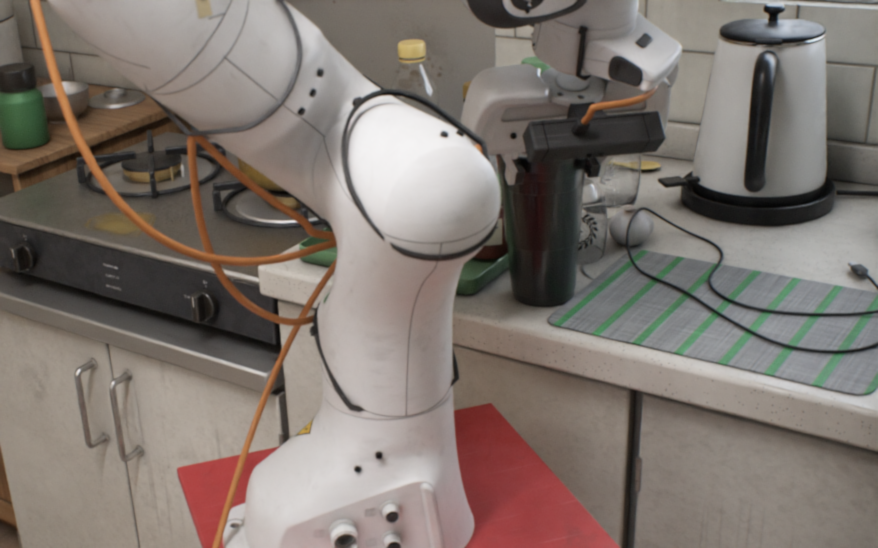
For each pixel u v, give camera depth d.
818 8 1.491
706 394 1.127
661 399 1.184
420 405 0.960
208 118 0.825
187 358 1.588
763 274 1.301
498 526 1.054
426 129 0.837
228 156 1.974
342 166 0.854
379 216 0.824
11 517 2.358
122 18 0.765
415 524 0.989
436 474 0.983
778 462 1.130
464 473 1.134
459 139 0.835
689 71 1.623
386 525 0.987
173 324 1.661
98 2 0.760
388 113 0.872
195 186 0.858
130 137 2.134
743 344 1.159
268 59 0.803
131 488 1.824
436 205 0.810
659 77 1.045
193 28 0.775
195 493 1.139
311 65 0.825
